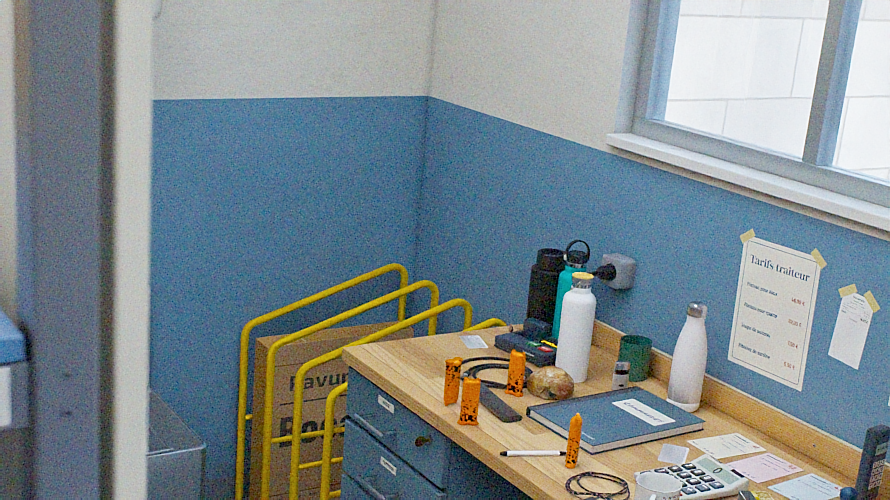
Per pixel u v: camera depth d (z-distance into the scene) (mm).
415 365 2857
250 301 3577
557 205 3185
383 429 2840
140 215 570
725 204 2677
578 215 3115
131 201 565
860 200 2421
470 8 3442
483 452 2451
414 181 3738
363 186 3653
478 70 3436
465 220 3561
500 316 3453
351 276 3725
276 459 3572
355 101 3556
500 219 3410
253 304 3585
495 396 2668
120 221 566
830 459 2469
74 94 539
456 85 3538
